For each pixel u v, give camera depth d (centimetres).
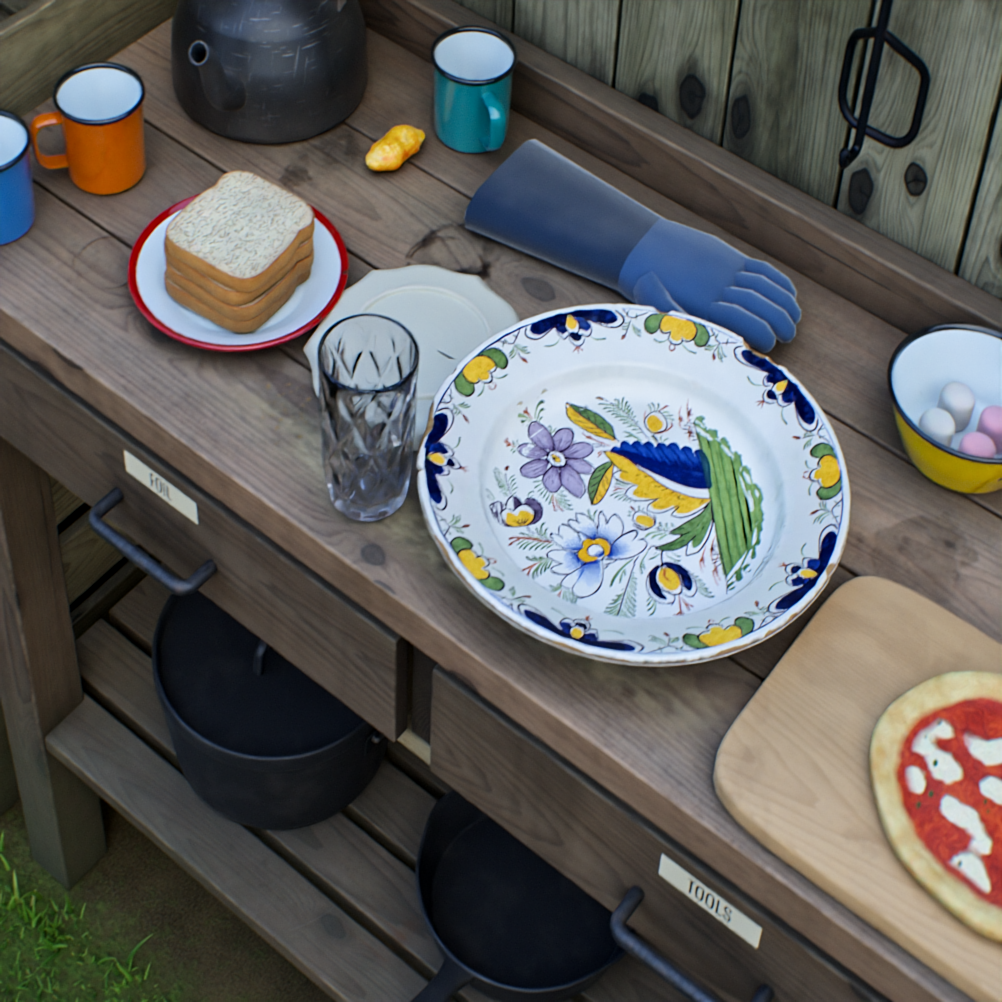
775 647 138.2
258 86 170.9
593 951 193.0
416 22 183.9
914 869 122.4
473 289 160.3
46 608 198.1
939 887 121.3
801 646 136.1
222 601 160.4
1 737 222.3
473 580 133.8
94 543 222.0
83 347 155.5
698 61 167.0
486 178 173.4
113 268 162.3
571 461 147.6
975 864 123.5
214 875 197.3
